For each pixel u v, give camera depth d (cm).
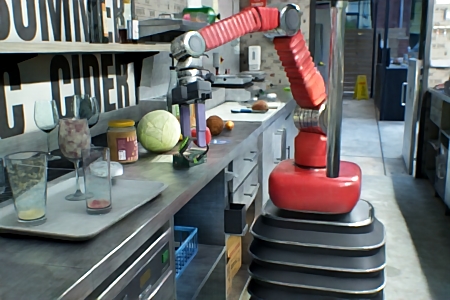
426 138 475.9
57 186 131.4
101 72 226.6
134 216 111.9
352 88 1315.7
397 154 594.4
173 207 124.0
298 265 176.4
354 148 633.8
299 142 181.9
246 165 223.5
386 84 857.1
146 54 245.9
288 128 376.4
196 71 132.9
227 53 455.2
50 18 186.6
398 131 758.6
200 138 131.5
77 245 95.5
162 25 258.0
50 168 159.5
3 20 161.5
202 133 132.0
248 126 241.7
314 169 177.1
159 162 166.0
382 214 379.4
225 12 441.8
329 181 165.4
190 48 131.9
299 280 178.8
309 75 169.2
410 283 267.5
